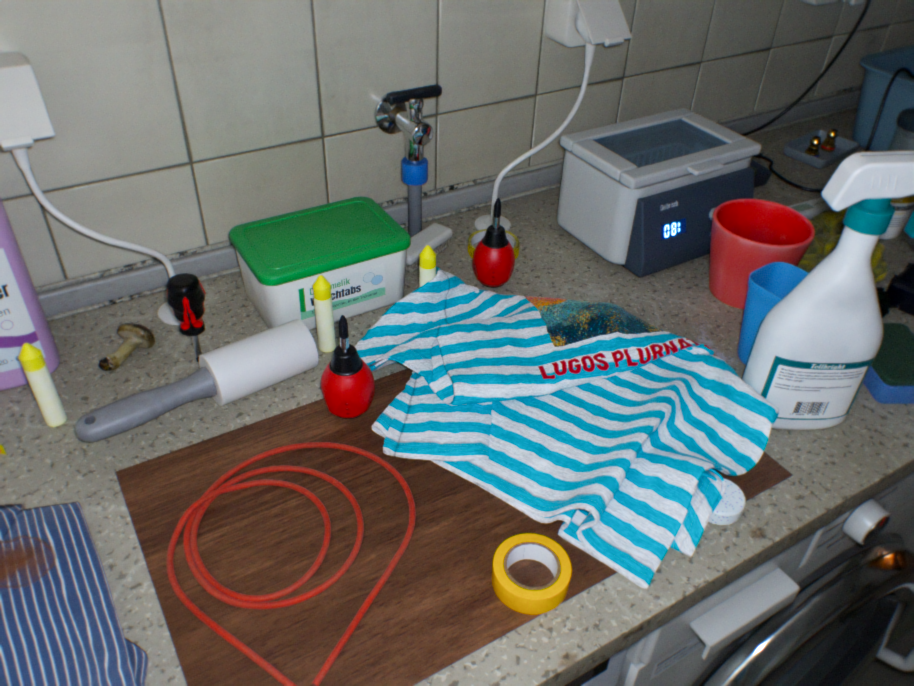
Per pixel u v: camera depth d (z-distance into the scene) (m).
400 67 0.900
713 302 0.898
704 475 0.652
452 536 0.621
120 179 0.802
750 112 1.276
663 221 0.898
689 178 0.906
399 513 0.637
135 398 0.683
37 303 0.722
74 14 0.699
